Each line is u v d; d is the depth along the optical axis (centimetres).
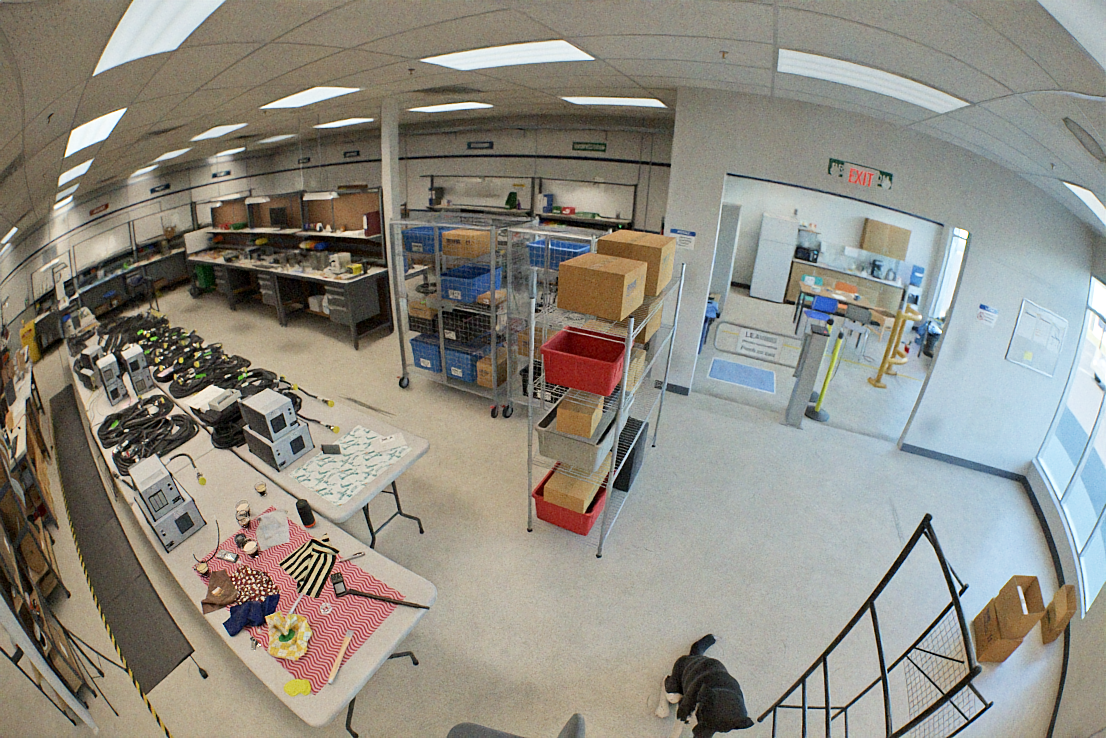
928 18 77.3
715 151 347.1
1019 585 161.1
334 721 154.6
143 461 149.1
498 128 678.7
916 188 280.6
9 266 269.3
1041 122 86.2
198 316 623.8
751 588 243.9
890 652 187.4
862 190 305.0
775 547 273.7
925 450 361.7
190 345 336.8
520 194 744.7
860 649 194.3
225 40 131.6
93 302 601.8
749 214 816.4
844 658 191.2
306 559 160.6
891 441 390.2
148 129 255.3
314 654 124.6
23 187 90.0
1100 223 122.5
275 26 138.8
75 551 174.4
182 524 152.8
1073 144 67.6
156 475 143.6
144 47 82.5
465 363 395.3
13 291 313.6
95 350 251.5
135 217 657.7
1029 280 248.7
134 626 154.3
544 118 666.7
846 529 284.9
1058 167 120.5
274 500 190.4
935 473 339.5
